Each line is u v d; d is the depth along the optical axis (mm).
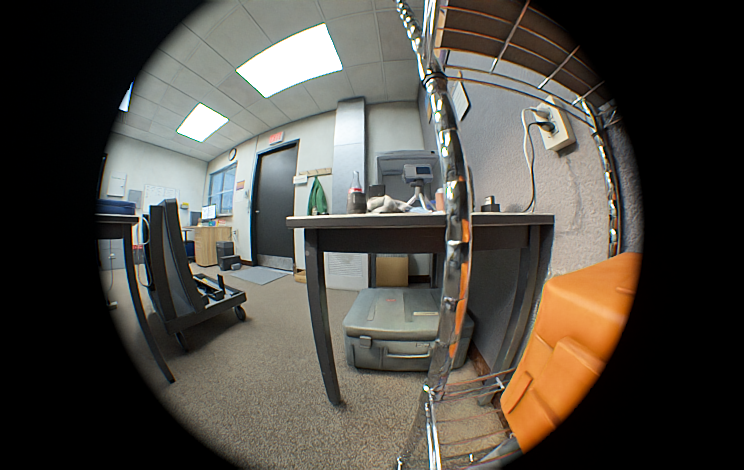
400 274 1664
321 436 207
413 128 1792
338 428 248
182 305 482
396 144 1830
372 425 266
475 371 431
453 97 678
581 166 125
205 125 1480
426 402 105
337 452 156
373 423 275
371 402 370
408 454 99
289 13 480
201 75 668
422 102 1498
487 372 357
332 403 352
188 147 1794
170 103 692
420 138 1776
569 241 172
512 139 341
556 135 155
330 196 1971
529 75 173
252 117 1770
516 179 361
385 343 531
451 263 112
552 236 227
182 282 399
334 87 1538
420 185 592
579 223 146
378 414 313
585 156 109
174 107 795
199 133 1584
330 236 359
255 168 2251
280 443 143
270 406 275
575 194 152
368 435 226
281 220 2204
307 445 163
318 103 1810
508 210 419
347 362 565
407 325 555
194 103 969
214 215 2205
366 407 346
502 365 253
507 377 249
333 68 1224
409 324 561
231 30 403
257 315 905
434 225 281
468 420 214
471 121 582
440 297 781
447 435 183
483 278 575
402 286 1657
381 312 676
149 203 1217
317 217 322
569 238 173
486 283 544
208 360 351
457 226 110
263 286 1484
